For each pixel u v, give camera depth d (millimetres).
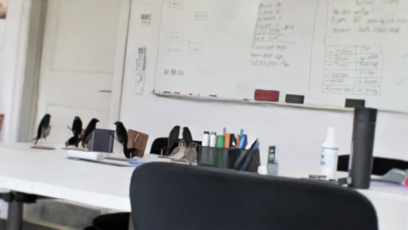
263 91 4341
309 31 4243
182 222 1268
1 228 5059
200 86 4623
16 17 5589
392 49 3968
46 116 2930
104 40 5299
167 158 3135
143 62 4867
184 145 2829
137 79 4885
